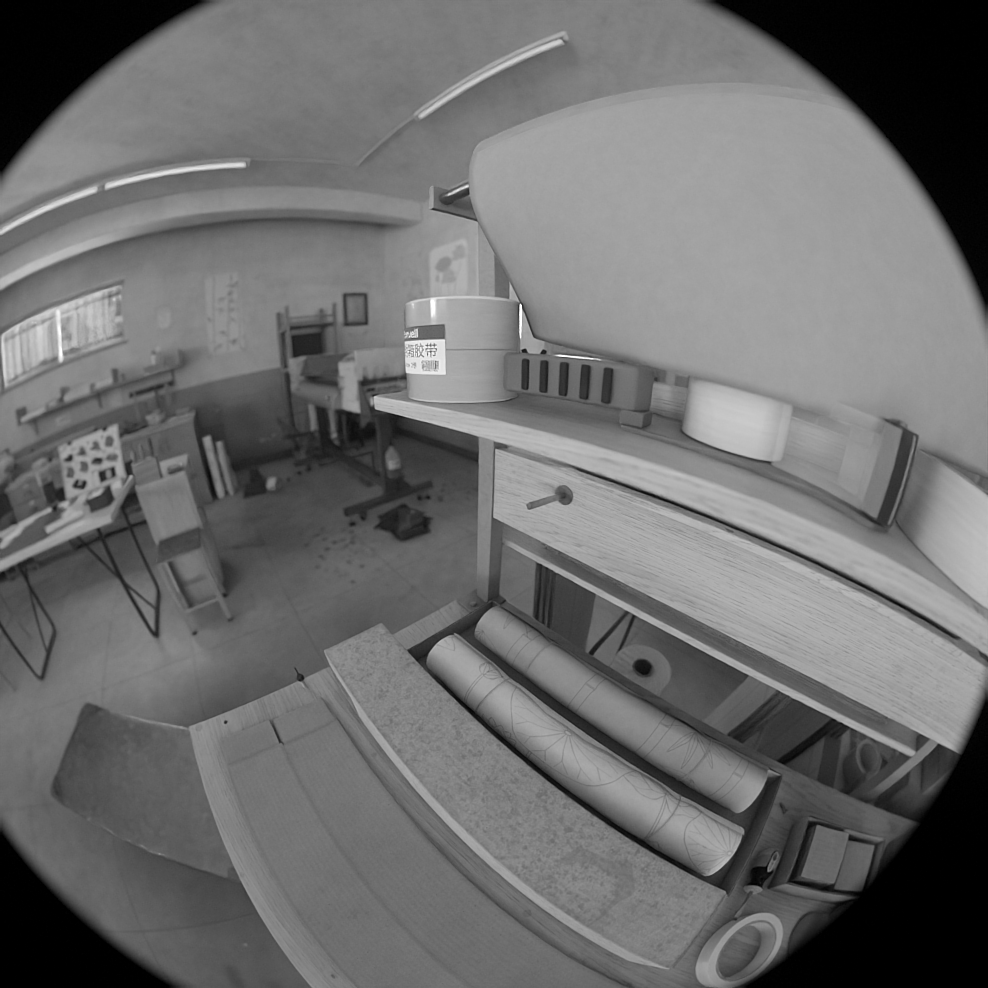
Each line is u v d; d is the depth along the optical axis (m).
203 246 2.274
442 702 0.333
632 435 0.206
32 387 1.434
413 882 0.194
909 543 0.067
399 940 0.128
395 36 0.488
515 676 0.455
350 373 1.925
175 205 1.420
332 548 2.105
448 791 0.240
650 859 0.149
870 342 0.066
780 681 0.260
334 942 0.113
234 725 0.348
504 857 0.178
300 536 2.232
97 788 0.319
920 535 0.060
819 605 0.186
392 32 0.454
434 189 0.283
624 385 0.209
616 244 0.160
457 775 0.255
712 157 0.082
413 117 1.269
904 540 0.070
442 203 0.297
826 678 0.175
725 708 0.550
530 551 0.562
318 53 0.507
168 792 0.427
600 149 0.126
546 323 0.269
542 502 0.372
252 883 0.156
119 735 0.504
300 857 0.201
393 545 2.141
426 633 0.541
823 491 0.117
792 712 0.463
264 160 1.426
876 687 0.120
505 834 0.198
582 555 0.409
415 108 1.175
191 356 2.713
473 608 0.590
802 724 0.385
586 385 0.224
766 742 0.489
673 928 0.075
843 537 0.084
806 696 0.225
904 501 0.079
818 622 0.187
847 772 0.208
